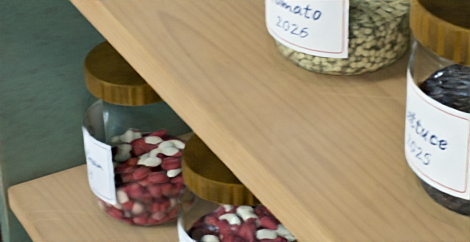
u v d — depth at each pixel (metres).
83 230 1.016
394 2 0.675
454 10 0.535
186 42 0.714
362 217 0.582
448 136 0.550
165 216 1.004
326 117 0.649
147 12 0.743
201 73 0.687
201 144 0.881
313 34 0.656
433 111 0.551
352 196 0.595
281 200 0.604
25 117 1.045
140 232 1.005
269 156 0.623
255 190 0.627
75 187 1.062
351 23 0.658
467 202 0.566
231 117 0.652
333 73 0.670
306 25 0.655
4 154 1.052
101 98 0.959
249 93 0.669
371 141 0.631
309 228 0.586
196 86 0.676
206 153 0.872
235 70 0.688
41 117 1.052
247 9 0.742
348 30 0.656
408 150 0.581
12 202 1.064
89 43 1.041
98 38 1.043
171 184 0.995
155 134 1.042
